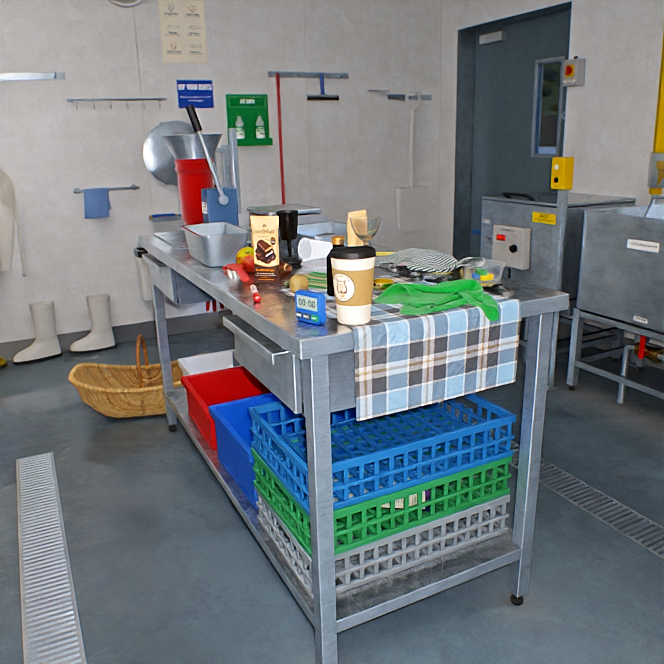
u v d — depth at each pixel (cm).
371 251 121.1
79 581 186.4
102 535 209.1
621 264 279.2
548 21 396.2
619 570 184.5
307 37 424.3
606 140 353.8
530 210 324.9
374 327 123.5
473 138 480.9
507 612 169.8
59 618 171.2
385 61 454.9
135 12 372.4
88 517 219.7
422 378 131.3
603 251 287.1
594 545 196.7
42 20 351.2
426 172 494.8
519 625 164.9
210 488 237.4
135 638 163.8
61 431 288.2
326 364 123.0
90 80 371.0
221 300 160.7
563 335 407.0
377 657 156.1
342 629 143.2
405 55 460.9
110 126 382.7
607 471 240.6
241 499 192.9
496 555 163.0
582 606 170.7
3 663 155.2
